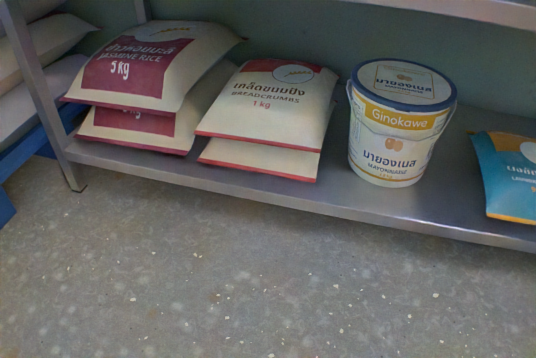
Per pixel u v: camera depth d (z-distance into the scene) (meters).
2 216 0.790
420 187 0.686
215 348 0.594
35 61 0.669
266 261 0.734
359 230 0.789
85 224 0.811
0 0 0.566
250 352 0.588
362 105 0.613
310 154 0.702
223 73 0.928
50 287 0.678
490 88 0.878
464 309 0.628
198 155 0.773
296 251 0.751
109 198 0.877
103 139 0.791
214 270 0.718
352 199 0.666
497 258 0.711
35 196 0.884
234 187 0.702
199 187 0.733
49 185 0.916
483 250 0.730
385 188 0.686
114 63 0.719
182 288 0.686
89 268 0.717
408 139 0.592
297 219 0.818
